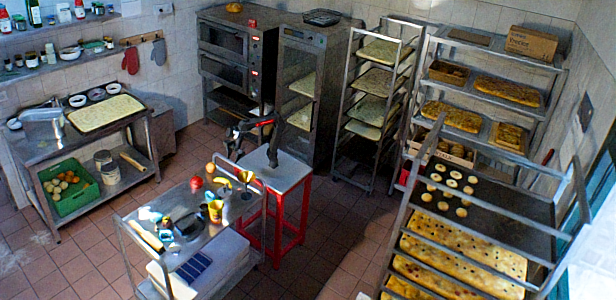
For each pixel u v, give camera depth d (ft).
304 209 8.362
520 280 3.862
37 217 8.560
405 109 11.312
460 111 9.977
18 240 7.780
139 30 10.792
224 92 13.624
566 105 6.542
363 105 10.900
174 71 12.504
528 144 9.327
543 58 7.663
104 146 10.712
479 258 4.572
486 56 9.540
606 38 5.090
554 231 3.405
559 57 8.327
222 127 13.953
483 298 4.437
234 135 7.027
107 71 10.182
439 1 9.906
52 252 7.663
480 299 4.423
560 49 8.367
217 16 11.642
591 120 4.709
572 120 5.753
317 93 10.279
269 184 7.332
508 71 9.289
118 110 9.083
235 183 7.253
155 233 5.777
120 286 7.173
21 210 8.670
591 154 4.259
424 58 9.053
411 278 4.820
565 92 6.977
